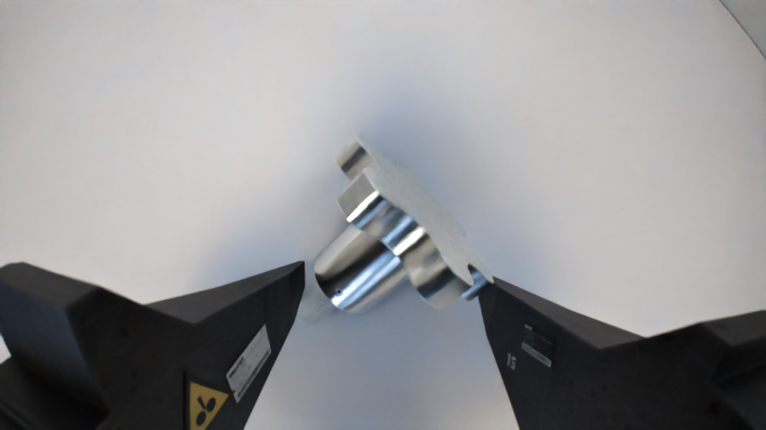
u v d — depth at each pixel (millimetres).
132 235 109
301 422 109
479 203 122
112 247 108
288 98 119
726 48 155
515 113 127
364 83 122
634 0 144
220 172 115
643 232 128
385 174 78
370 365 113
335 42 123
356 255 86
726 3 161
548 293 121
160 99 115
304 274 104
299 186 117
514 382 72
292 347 111
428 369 115
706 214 134
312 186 117
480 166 123
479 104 125
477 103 125
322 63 122
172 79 116
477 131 124
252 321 68
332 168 118
